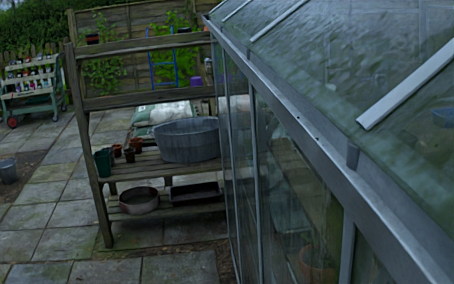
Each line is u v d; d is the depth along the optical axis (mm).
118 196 3182
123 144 4733
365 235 290
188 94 2508
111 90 6528
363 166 374
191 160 2834
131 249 2778
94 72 6303
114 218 2869
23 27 12063
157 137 2830
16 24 12158
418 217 276
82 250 2779
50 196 3603
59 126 5628
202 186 3180
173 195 3135
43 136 5261
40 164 4342
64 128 5515
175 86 6611
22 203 3487
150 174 2706
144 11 6186
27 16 12031
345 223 422
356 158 385
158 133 2793
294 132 476
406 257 222
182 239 2843
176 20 6223
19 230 3060
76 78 2386
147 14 6202
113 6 6078
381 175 338
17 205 3470
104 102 2467
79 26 6135
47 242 2884
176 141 2770
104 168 2683
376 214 264
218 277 2438
